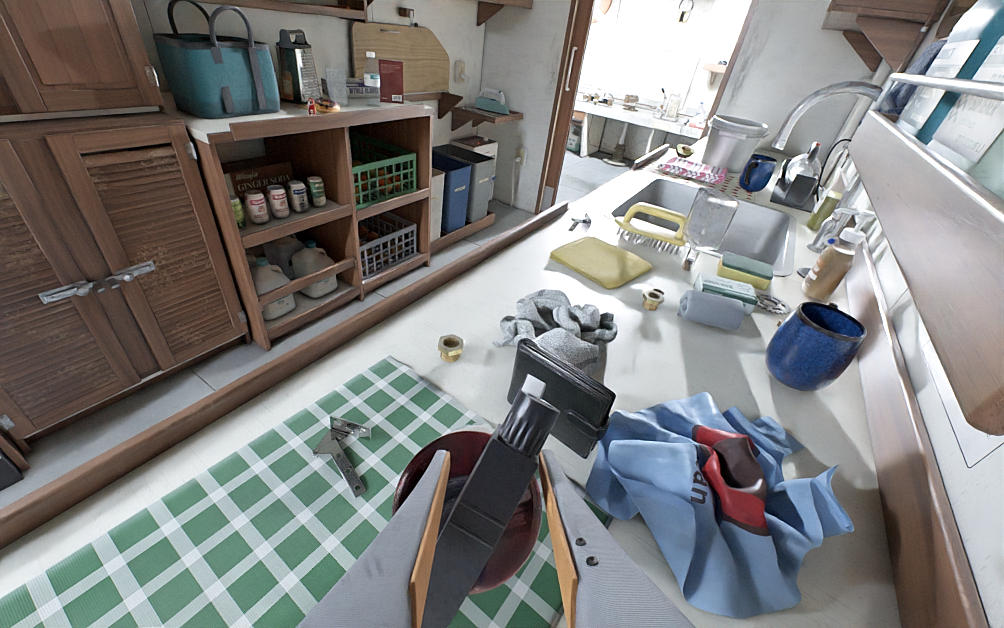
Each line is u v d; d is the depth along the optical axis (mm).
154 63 1516
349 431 419
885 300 690
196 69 1260
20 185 1011
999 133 300
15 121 1053
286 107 1610
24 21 979
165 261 1346
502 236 805
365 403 459
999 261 176
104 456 352
